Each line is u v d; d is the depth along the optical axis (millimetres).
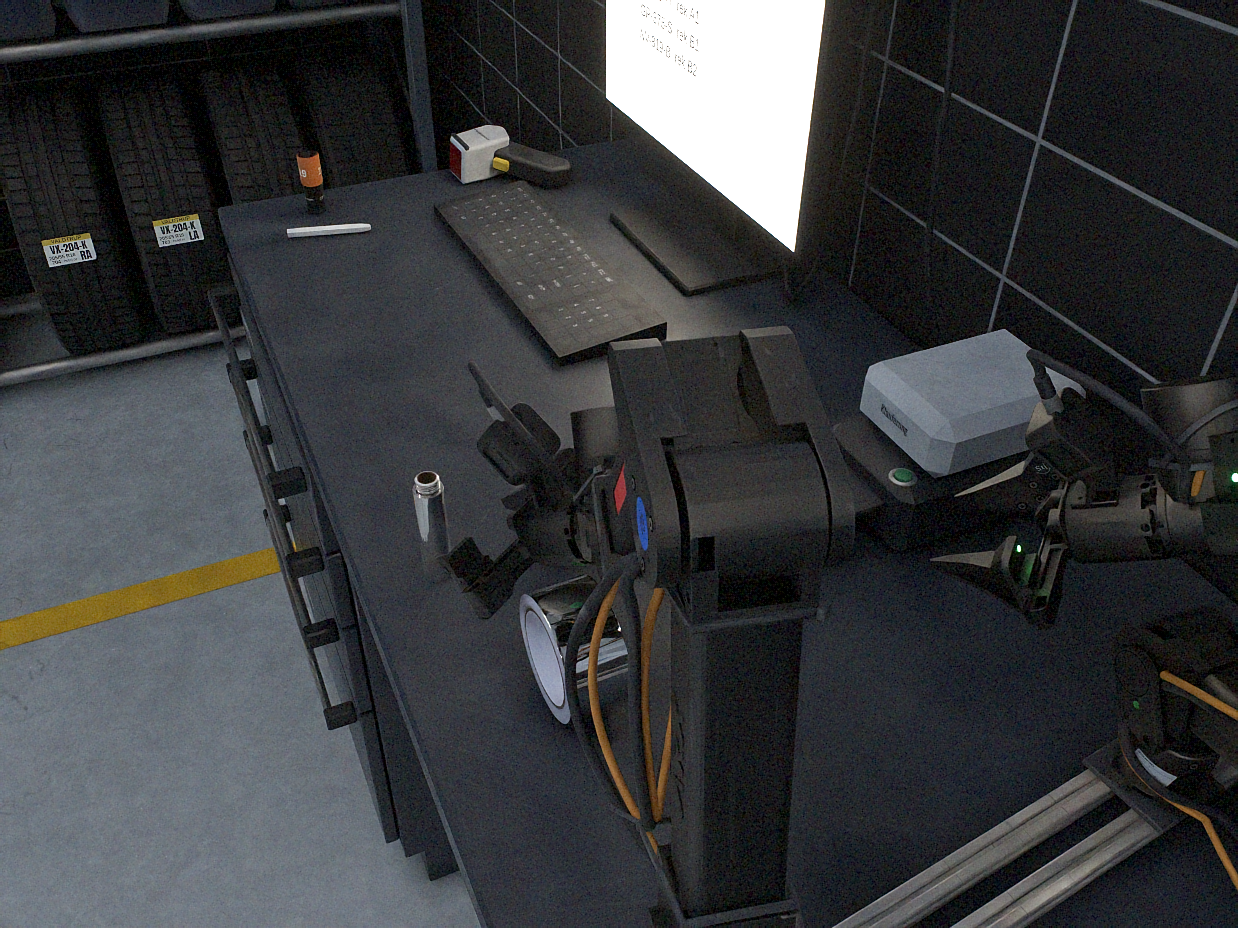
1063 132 1025
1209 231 909
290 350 1281
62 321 2544
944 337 1262
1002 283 1151
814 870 766
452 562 816
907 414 979
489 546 1022
